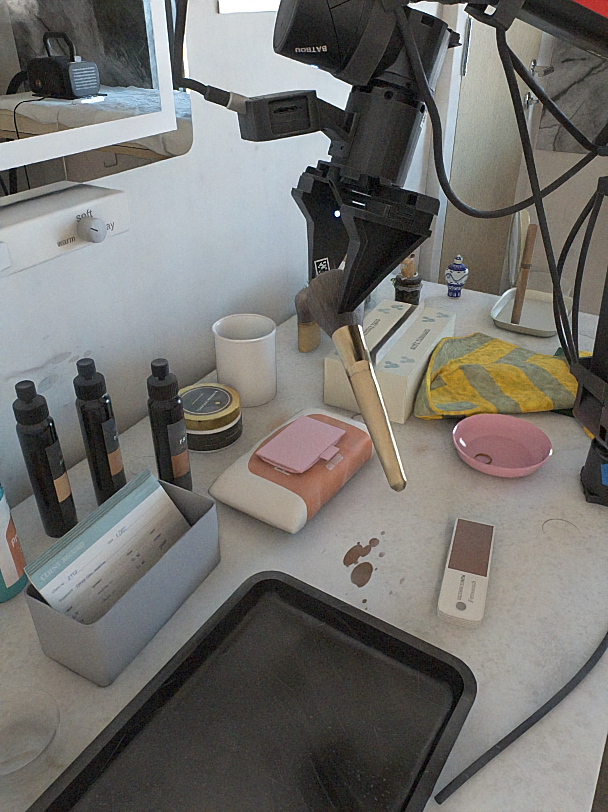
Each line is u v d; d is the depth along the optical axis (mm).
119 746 475
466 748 486
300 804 450
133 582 572
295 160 1047
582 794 458
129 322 822
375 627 548
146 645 564
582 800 455
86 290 747
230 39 840
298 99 424
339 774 468
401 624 582
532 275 2471
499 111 1782
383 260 478
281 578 594
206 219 896
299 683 529
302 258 1151
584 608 596
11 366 688
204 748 484
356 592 613
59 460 637
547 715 508
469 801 454
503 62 444
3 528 574
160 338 881
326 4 406
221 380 881
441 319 956
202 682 530
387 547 662
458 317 1129
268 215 1023
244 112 429
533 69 1921
